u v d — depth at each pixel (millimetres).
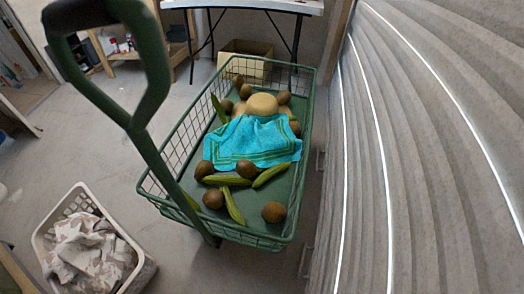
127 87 1659
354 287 418
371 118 612
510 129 134
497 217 132
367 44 747
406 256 286
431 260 221
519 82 120
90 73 1924
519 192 114
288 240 430
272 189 736
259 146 797
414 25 376
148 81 115
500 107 150
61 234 549
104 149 1196
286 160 804
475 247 152
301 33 1475
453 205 210
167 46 1485
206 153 831
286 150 788
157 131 1287
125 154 1169
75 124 1372
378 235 397
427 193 284
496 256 118
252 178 765
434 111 291
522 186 111
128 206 956
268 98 905
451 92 254
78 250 535
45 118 1462
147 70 105
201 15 1563
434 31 295
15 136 1324
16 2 982
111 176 1067
